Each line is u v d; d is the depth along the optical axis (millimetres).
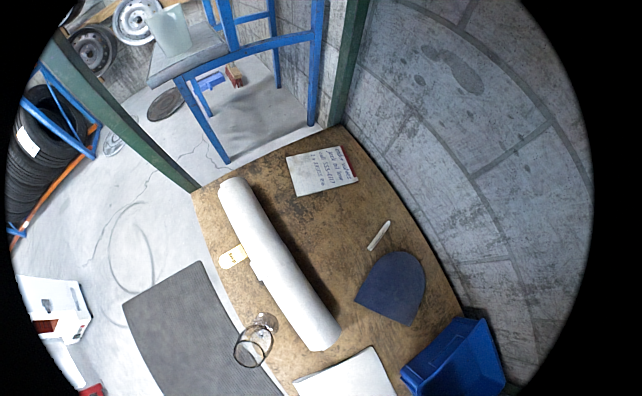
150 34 761
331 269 487
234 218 452
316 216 544
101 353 431
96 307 534
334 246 511
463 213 362
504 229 252
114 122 232
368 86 476
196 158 858
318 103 810
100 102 184
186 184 524
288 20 598
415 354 374
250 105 991
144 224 726
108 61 682
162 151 396
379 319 429
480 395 217
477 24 134
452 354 273
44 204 754
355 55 405
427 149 401
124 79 994
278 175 594
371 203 558
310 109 798
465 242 380
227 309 607
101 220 725
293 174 586
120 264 643
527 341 169
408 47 287
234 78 980
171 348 516
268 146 875
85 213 737
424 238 512
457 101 261
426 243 506
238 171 601
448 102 281
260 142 885
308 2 433
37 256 565
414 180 498
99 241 677
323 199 563
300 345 407
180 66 355
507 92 157
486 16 111
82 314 445
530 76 105
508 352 227
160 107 1006
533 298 177
